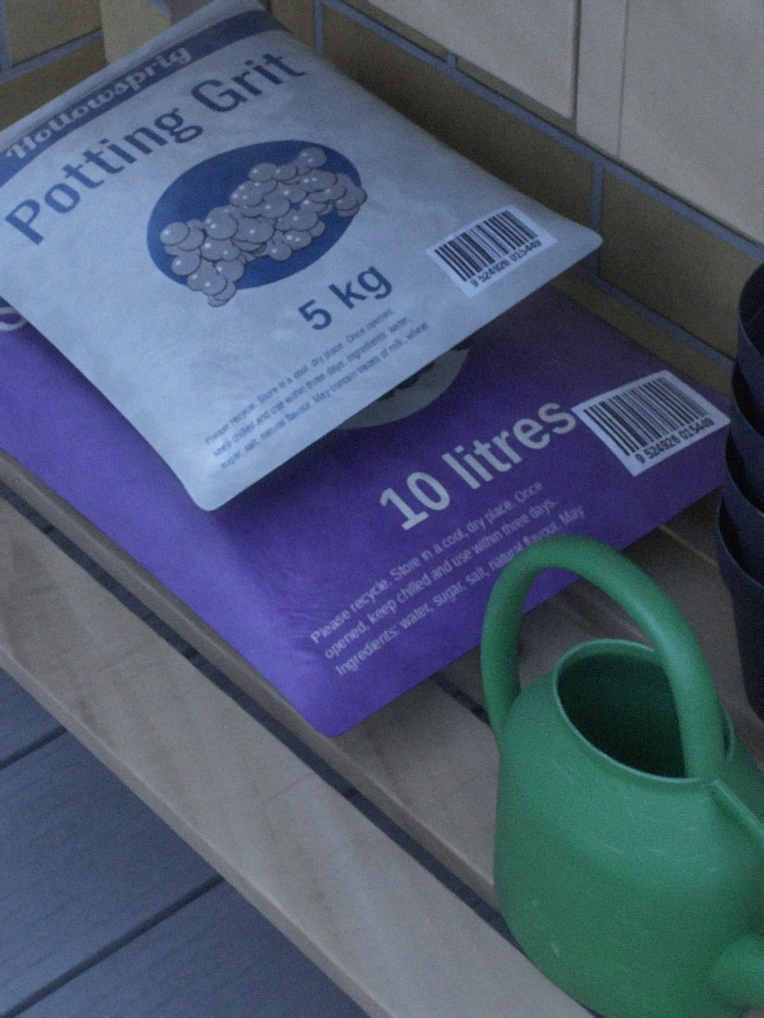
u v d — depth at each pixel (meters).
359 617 1.043
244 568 1.060
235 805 1.047
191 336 1.078
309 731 1.083
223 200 1.121
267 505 1.072
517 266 1.089
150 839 1.383
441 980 0.977
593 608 1.139
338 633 1.039
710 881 0.898
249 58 1.205
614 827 0.902
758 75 0.546
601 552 0.895
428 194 1.110
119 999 1.301
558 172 1.289
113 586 1.538
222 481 1.043
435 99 1.345
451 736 1.075
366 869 1.020
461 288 1.083
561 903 0.939
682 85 0.567
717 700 0.882
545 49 0.600
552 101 0.607
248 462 1.047
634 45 0.574
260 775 1.060
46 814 1.400
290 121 1.156
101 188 1.147
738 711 1.085
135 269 1.108
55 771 1.424
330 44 1.400
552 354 1.148
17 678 1.122
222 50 1.218
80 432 1.120
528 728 0.938
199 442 1.052
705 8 0.549
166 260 1.106
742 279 1.212
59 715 1.102
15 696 1.470
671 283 1.257
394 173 1.121
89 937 1.332
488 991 0.973
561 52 0.596
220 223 1.112
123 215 1.130
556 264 1.090
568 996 0.970
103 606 1.140
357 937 0.994
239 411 1.055
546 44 0.599
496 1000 0.969
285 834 1.035
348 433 1.098
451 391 1.121
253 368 1.064
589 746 0.902
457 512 1.078
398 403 1.114
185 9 1.419
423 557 1.061
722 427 1.143
